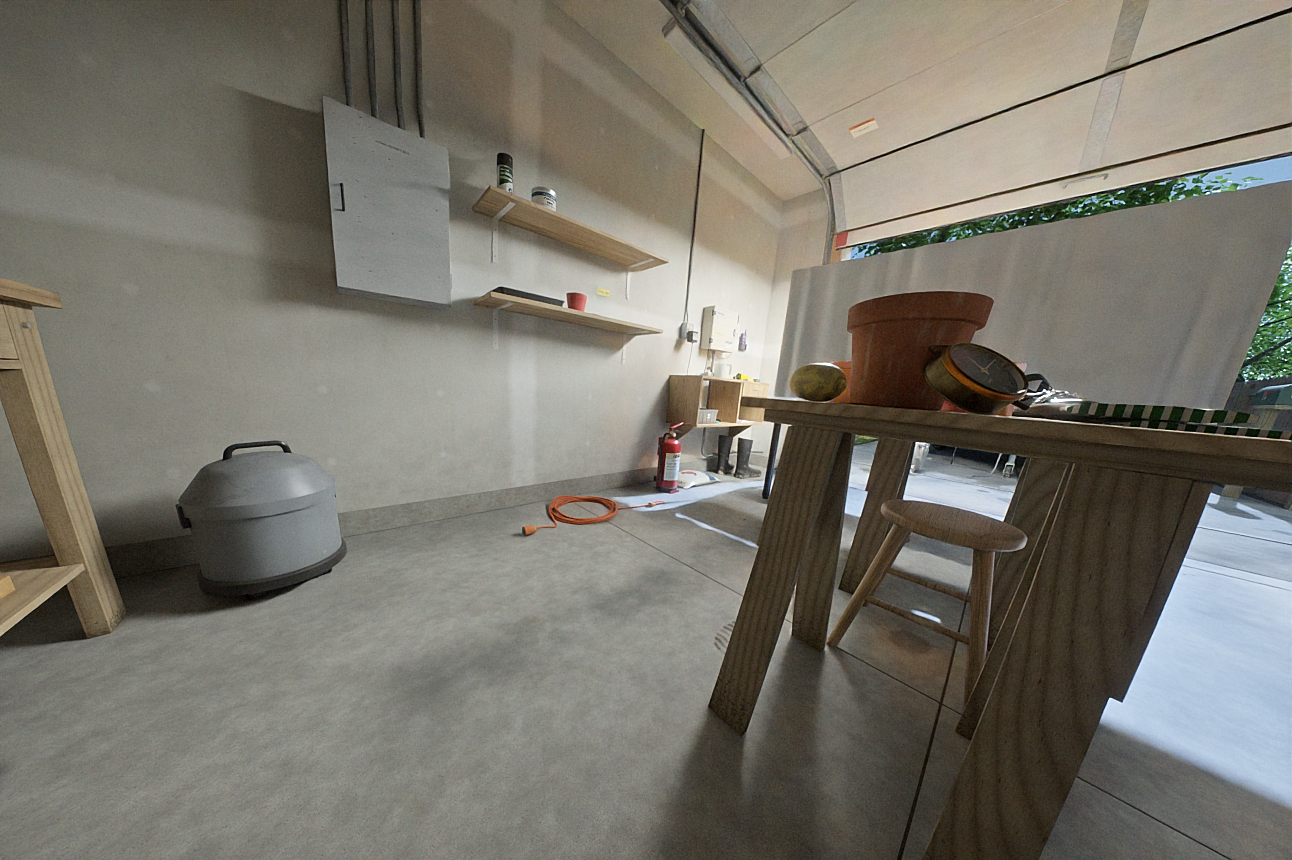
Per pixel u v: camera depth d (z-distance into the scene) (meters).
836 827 0.528
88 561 0.757
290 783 0.535
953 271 1.459
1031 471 0.940
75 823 0.455
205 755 0.561
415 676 0.762
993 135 1.732
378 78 1.142
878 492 1.198
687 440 2.741
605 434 2.180
